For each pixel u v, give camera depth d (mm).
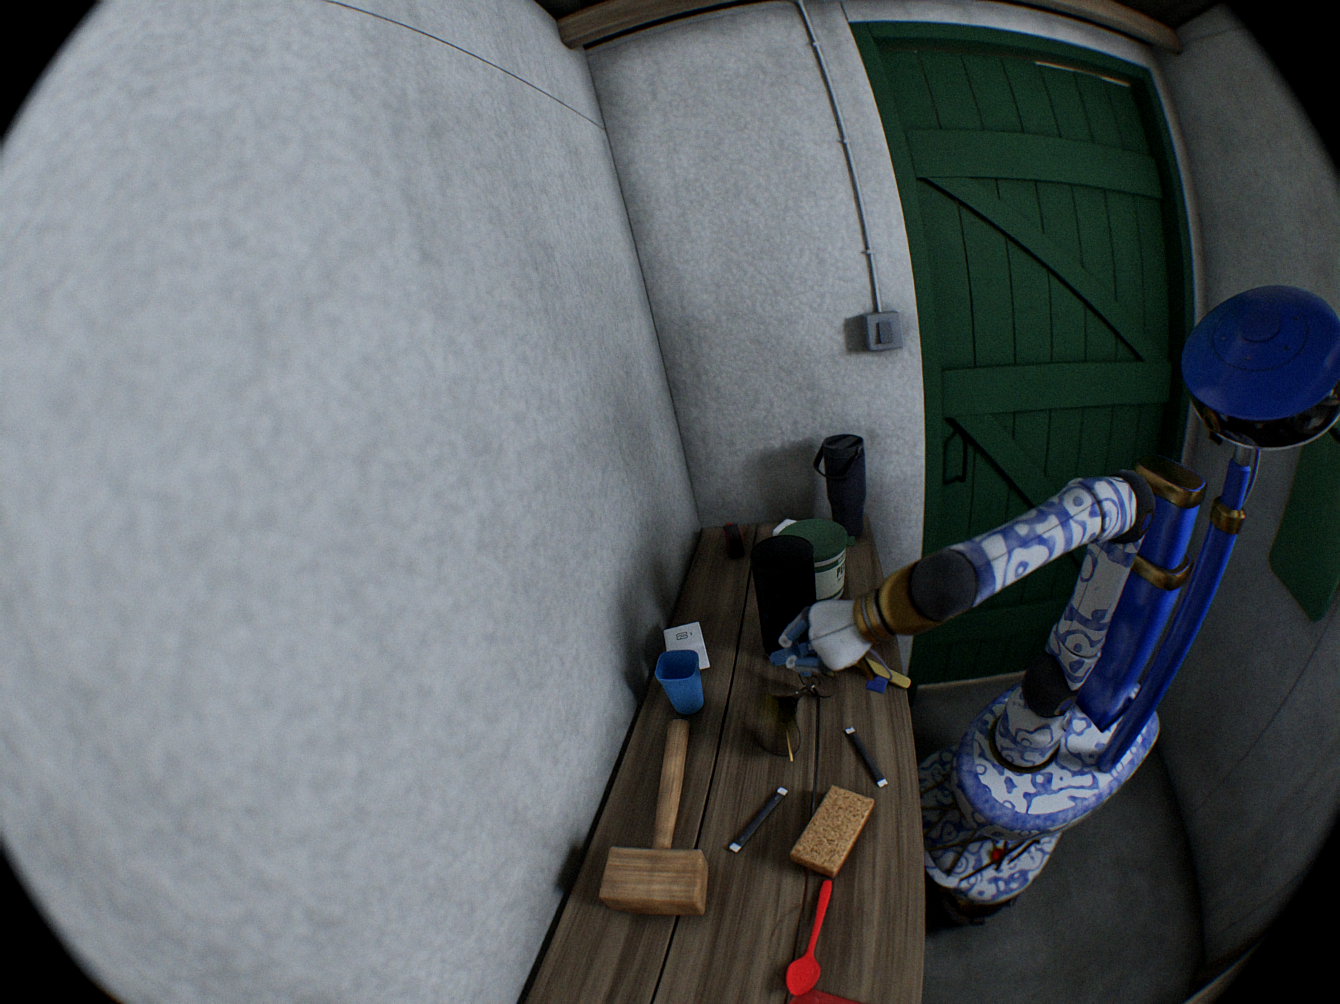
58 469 82
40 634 59
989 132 641
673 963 336
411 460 355
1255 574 436
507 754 418
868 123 691
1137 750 453
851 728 585
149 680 125
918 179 775
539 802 449
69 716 64
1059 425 919
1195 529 720
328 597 263
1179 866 357
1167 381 718
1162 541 418
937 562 409
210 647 170
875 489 1072
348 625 276
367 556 302
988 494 1065
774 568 768
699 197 865
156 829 90
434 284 382
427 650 347
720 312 977
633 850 445
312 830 197
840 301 897
